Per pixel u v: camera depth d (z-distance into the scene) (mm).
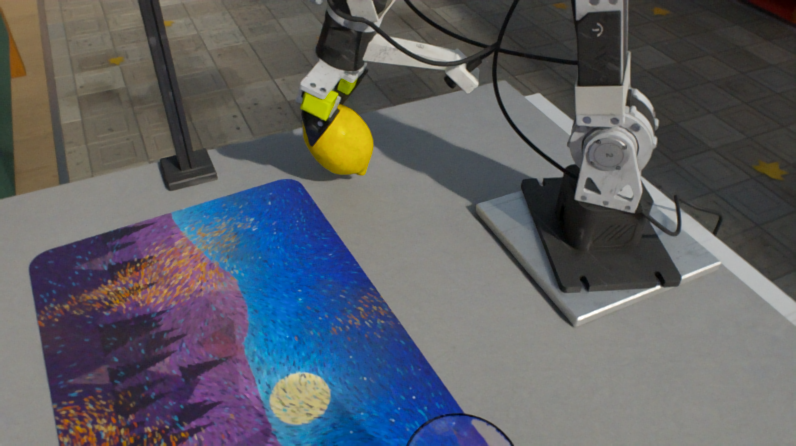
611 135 603
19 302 654
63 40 3105
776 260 2034
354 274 686
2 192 1743
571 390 585
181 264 694
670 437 551
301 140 878
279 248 714
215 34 3175
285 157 848
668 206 789
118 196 783
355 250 718
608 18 545
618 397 580
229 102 2698
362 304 655
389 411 563
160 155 2408
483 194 796
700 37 3237
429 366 599
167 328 628
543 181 786
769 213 2208
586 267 672
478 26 3286
